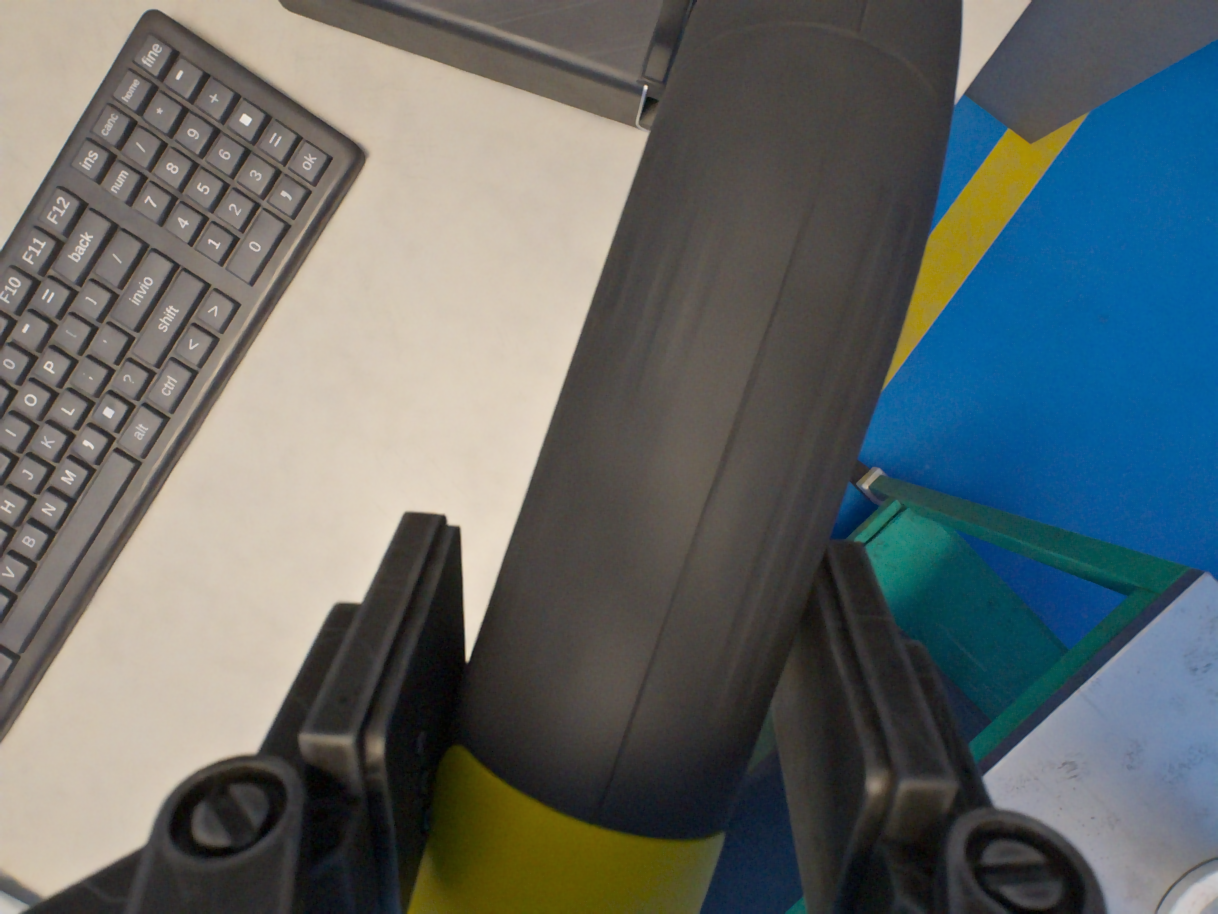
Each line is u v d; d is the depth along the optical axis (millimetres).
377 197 468
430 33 416
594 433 94
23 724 492
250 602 486
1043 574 1235
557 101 456
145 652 489
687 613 90
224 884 65
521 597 97
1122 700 531
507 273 471
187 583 485
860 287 91
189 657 489
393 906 88
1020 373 1212
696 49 104
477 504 482
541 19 401
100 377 454
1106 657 535
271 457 480
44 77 463
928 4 101
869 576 99
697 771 93
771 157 90
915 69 97
